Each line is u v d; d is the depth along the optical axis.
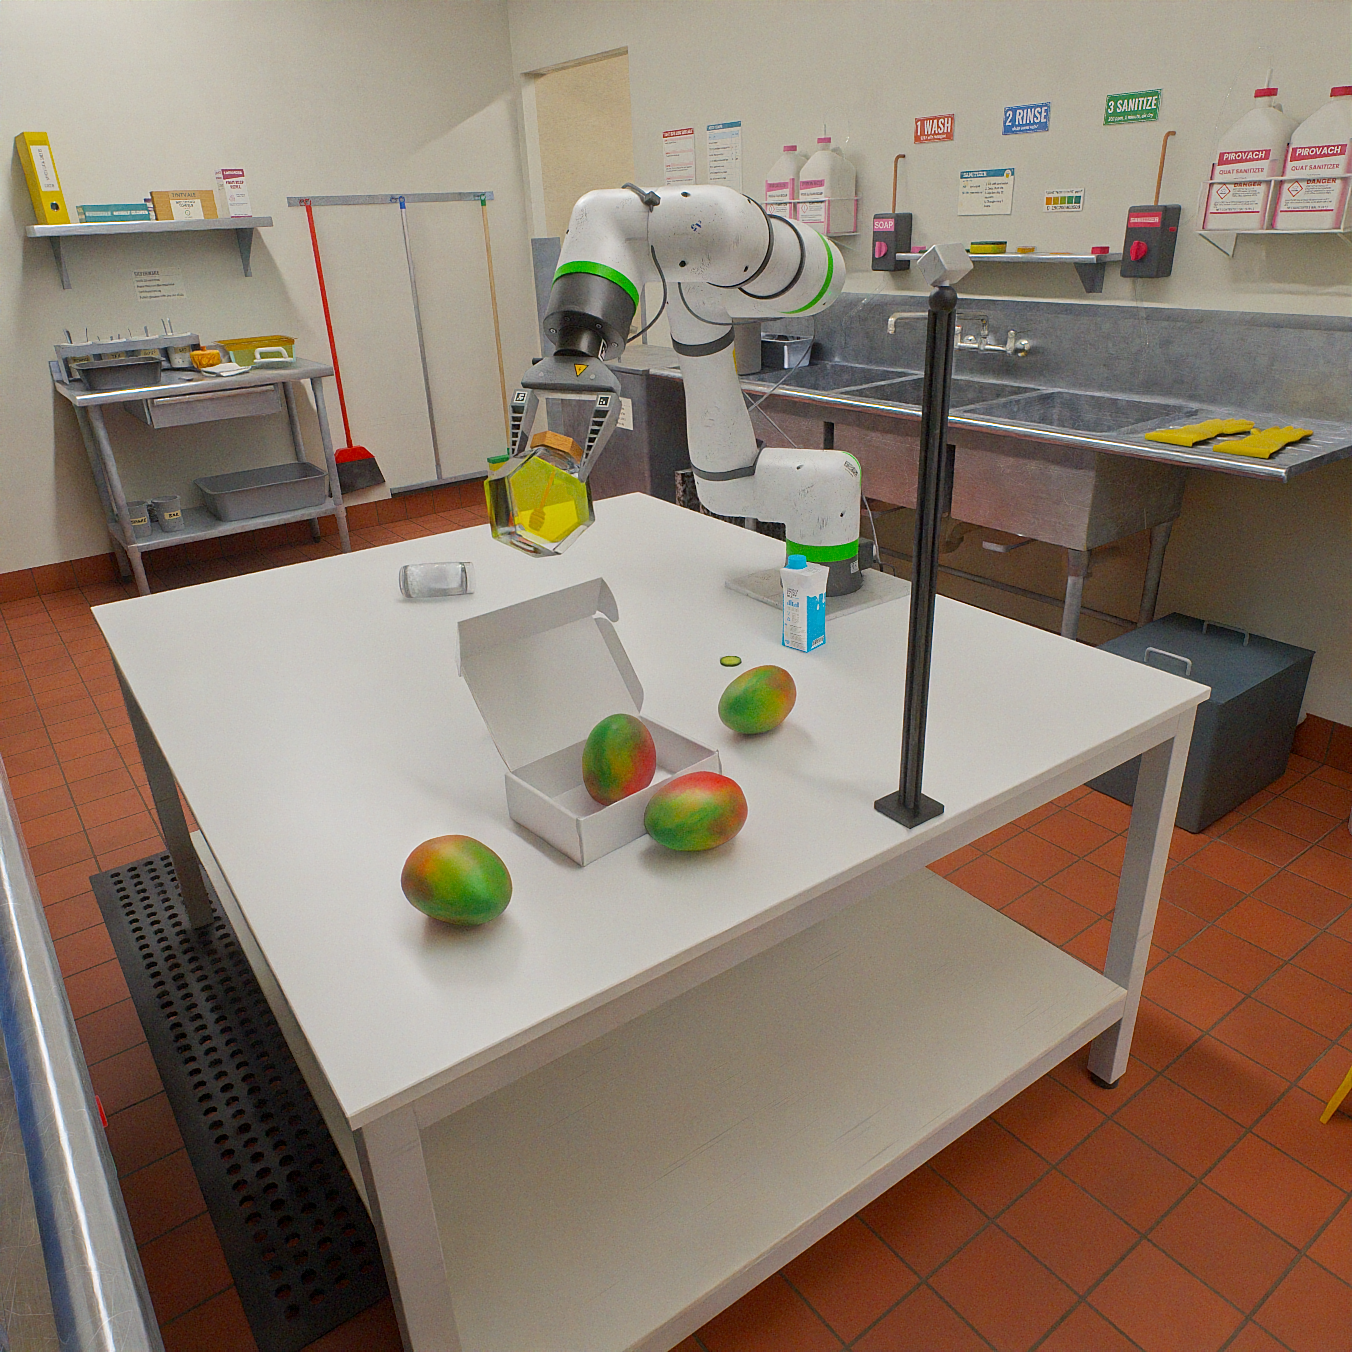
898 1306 1.473
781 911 1.085
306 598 2.014
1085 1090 1.814
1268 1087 1.804
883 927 1.880
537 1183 1.412
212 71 4.314
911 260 3.444
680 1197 1.383
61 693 3.562
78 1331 0.538
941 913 1.910
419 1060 0.894
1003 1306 1.467
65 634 4.088
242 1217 1.634
